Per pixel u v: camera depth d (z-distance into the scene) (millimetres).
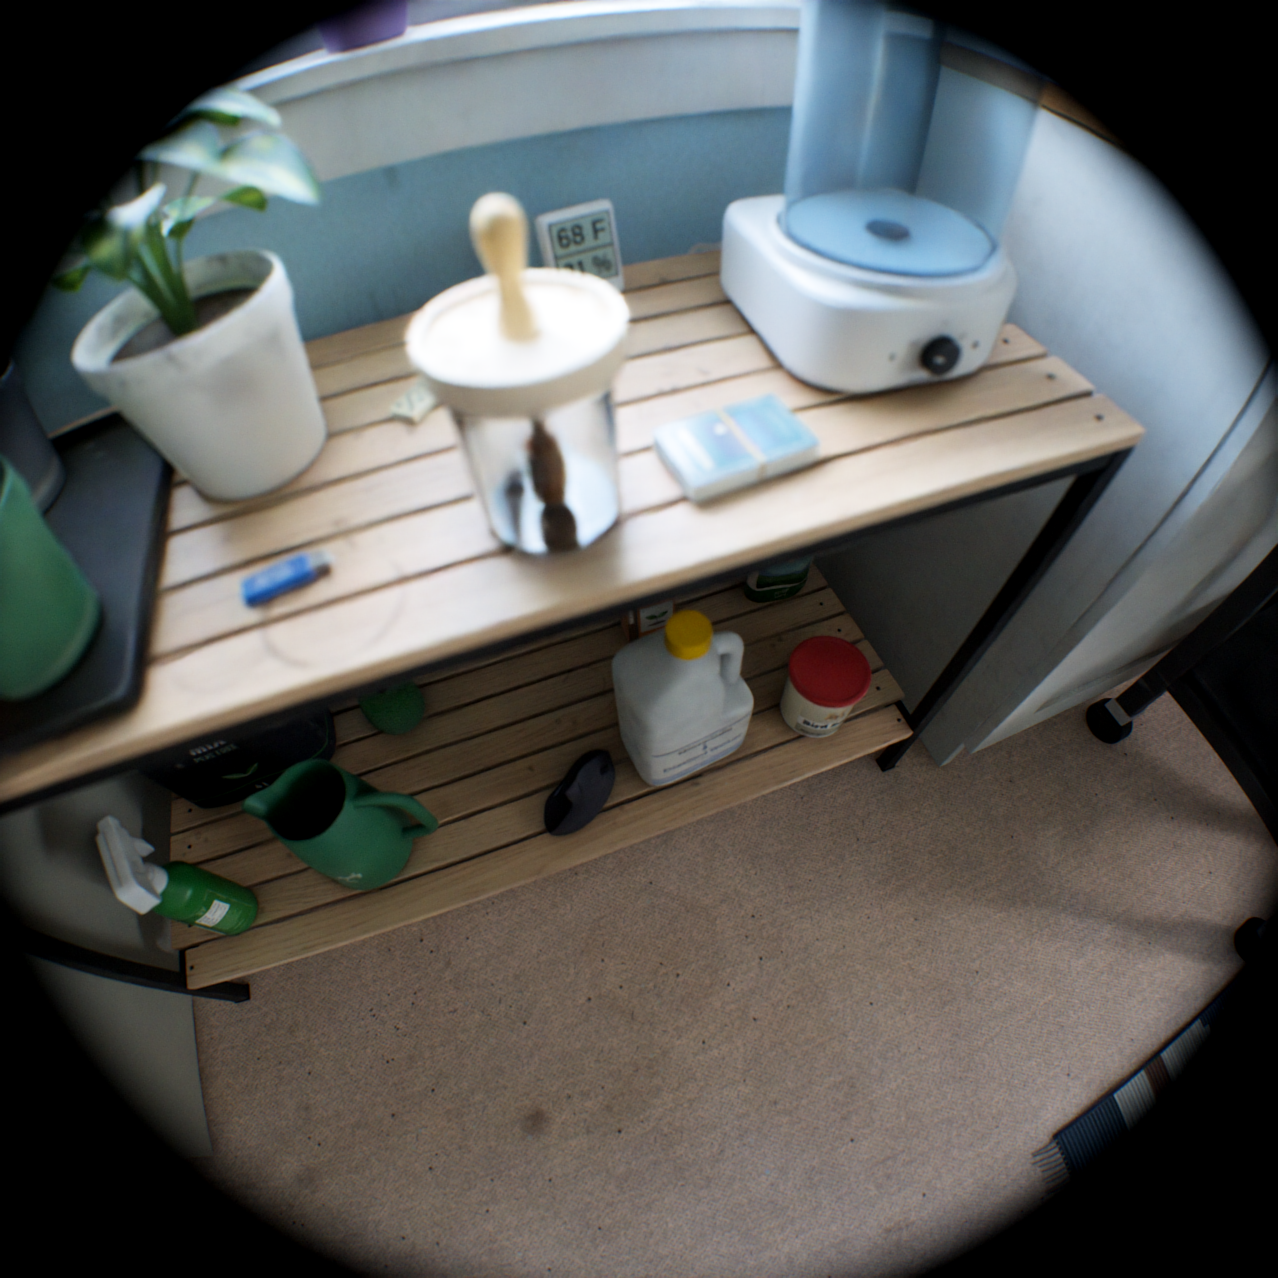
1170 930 742
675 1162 642
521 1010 742
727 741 728
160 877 550
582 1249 591
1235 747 677
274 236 452
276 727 683
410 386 441
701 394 419
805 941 776
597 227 459
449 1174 637
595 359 250
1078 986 718
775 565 366
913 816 862
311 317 516
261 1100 677
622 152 496
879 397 412
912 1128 646
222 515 375
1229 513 488
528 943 788
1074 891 787
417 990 757
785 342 408
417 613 321
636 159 505
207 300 350
